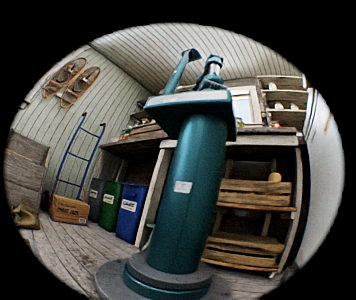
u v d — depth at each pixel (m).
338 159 0.231
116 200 1.112
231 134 0.587
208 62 0.702
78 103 1.239
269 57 0.945
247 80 1.419
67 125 1.192
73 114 1.224
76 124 1.277
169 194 0.428
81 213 0.976
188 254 0.356
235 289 0.376
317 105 0.316
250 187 0.665
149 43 1.113
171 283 0.277
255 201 0.627
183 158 0.446
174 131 0.671
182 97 0.471
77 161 1.340
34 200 0.673
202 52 1.194
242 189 0.683
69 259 0.386
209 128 0.459
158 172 0.986
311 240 0.327
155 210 0.973
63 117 1.136
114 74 1.521
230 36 0.831
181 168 0.436
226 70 1.415
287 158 0.858
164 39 1.040
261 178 1.030
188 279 0.303
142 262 0.382
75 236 0.678
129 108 1.844
